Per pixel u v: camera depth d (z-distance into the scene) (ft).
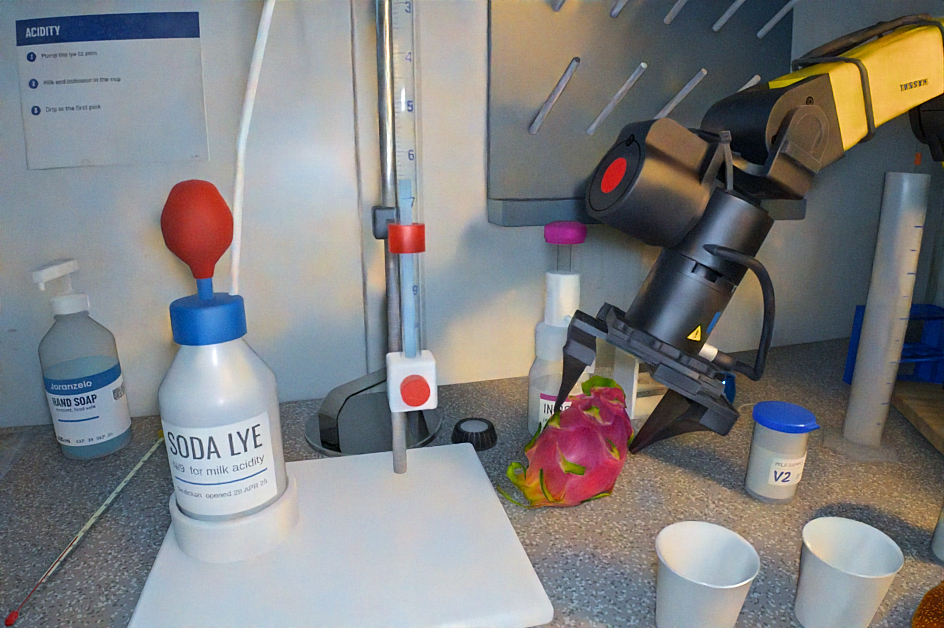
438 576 1.139
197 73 1.945
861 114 1.108
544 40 2.232
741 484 1.578
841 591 0.943
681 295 1.145
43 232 1.938
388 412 2.036
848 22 2.662
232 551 1.166
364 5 2.052
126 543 1.316
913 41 1.122
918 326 3.400
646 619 1.094
